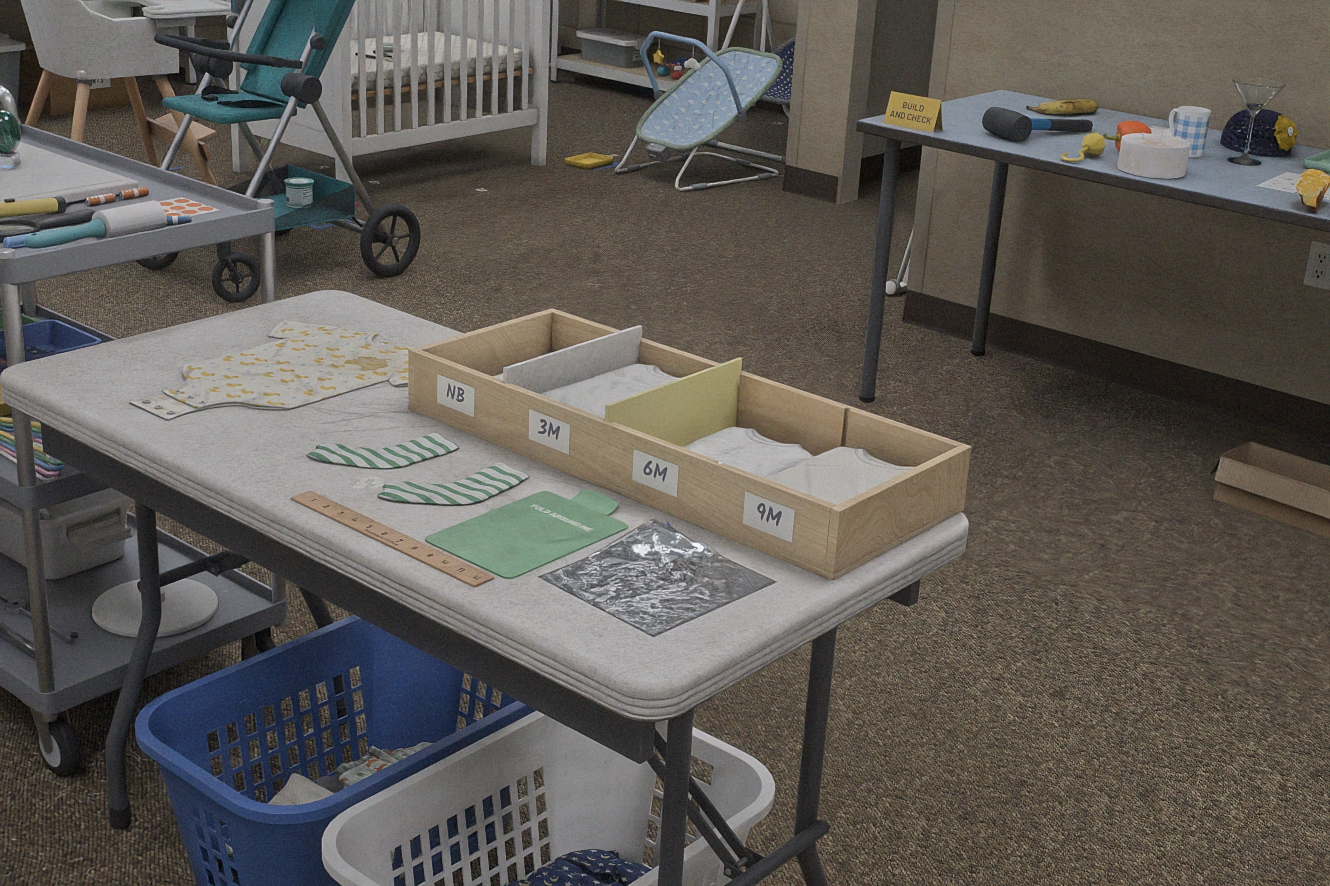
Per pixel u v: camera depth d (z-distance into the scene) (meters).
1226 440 4.438
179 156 6.689
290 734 2.934
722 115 6.793
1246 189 3.800
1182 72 4.456
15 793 2.735
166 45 4.994
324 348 2.524
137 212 2.603
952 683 3.209
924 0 6.819
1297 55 4.254
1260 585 3.660
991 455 4.261
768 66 6.805
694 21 8.268
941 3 4.861
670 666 1.722
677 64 8.064
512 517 2.021
